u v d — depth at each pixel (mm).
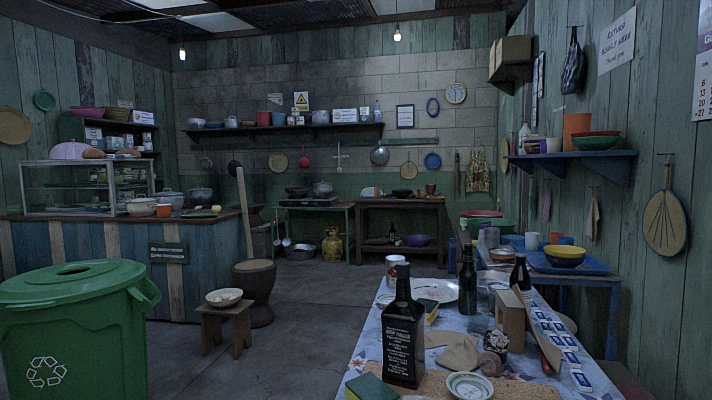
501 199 3937
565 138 1651
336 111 4277
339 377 1976
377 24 4355
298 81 4585
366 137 4483
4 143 3006
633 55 1390
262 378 1980
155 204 2763
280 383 1932
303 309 2902
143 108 4464
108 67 3977
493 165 4211
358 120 4424
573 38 1827
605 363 1349
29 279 1516
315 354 2218
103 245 2731
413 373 734
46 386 1431
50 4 3395
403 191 3940
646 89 1306
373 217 4577
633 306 1386
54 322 1411
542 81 2514
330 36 4488
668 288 1182
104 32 3959
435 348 913
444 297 1244
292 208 4183
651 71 1276
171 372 2053
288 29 4563
